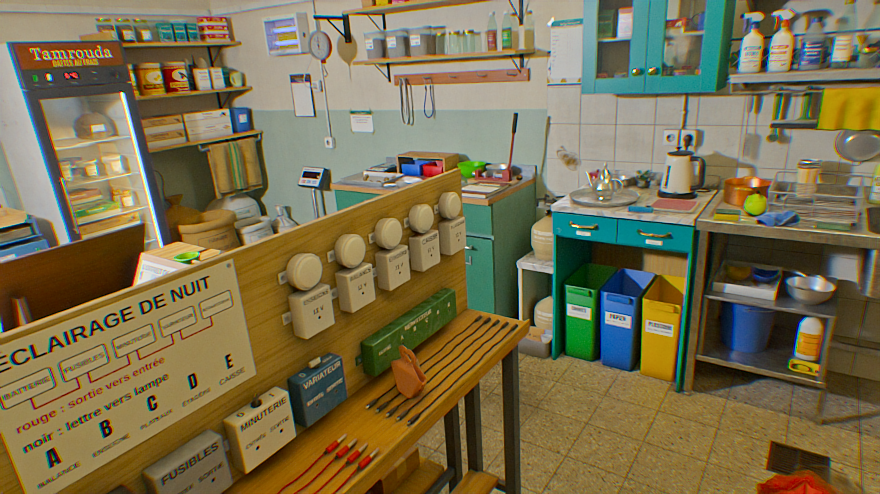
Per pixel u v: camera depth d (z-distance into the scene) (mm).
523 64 3206
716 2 2356
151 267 1557
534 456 2356
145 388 921
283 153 4646
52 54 3154
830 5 2358
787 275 2658
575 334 3017
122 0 4021
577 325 2990
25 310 1672
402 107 3736
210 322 1005
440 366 1467
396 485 1879
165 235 3855
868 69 2170
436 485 1908
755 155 2685
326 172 4340
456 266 1696
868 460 2217
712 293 2526
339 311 1288
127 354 887
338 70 4012
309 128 4374
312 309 1157
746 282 2604
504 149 3451
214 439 1004
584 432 2481
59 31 3728
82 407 843
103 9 3895
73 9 3746
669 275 2973
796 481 1804
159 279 917
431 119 3690
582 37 2711
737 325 2589
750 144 2682
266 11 4232
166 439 969
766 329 2563
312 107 4253
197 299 976
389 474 1837
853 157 2473
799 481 1800
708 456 2293
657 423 2508
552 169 3306
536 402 2714
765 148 2652
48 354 794
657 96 2848
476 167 3410
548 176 3335
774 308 2370
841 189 2520
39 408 794
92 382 849
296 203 4758
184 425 994
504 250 3174
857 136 2367
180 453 972
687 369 2638
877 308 2605
